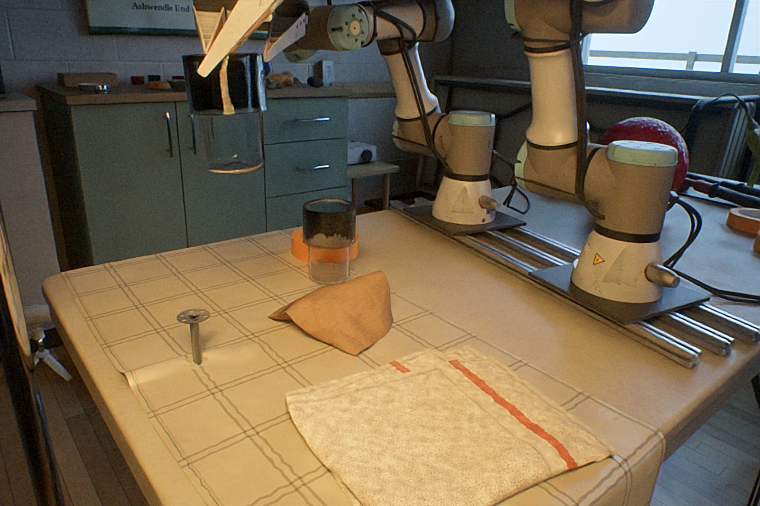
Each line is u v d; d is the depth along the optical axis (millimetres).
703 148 2397
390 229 1108
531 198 1387
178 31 2544
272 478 459
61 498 645
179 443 495
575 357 663
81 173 1975
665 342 667
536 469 454
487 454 470
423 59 3584
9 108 1661
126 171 2072
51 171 2413
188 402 552
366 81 3348
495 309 779
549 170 804
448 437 491
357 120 3390
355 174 2905
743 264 989
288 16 688
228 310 745
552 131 776
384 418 514
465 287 848
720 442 1656
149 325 698
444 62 3709
